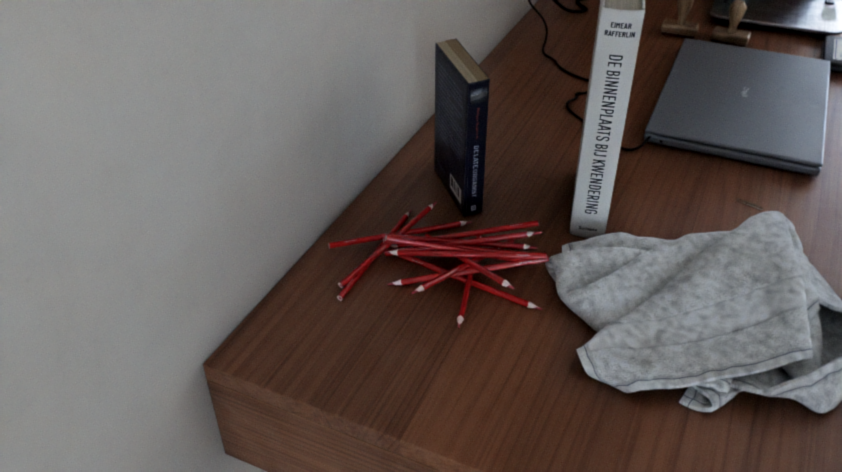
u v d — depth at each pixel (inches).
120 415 26.19
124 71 22.31
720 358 28.48
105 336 24.49
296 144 32.10
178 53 24.18
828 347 30.13
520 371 29.46
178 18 23.78
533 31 54.33
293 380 29.16
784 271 29.89
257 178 30.09
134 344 25.90
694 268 31.19
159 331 26.95
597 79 31.18
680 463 26.18
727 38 52.02
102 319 24.16
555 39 53.25
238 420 31.09
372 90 37.23
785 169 40.01
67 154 21.19
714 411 27.90
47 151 20.55
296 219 33.73
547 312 31.99
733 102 44.17
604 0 29.97
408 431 27.28
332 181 35.89
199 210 27.24
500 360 29.91
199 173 26.70
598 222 35.26
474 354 30.16
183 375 28.97
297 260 34.78
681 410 27.95
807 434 27.09
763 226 32.26
